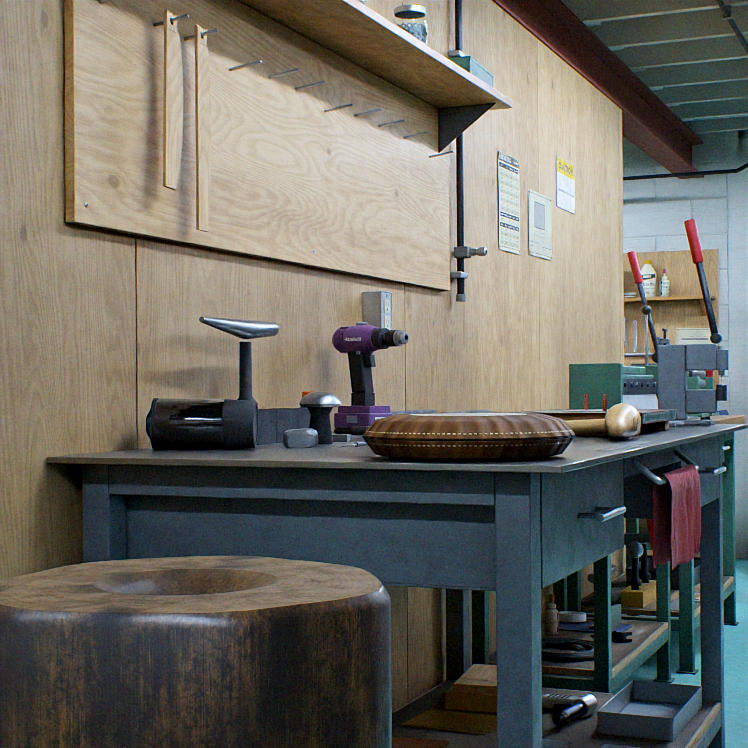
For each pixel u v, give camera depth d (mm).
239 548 2015
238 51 2545
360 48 2915
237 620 1090
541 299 4522
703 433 2749
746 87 6383
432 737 2977
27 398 1982
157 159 2279
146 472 2021
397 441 1811
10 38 1953
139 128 2229
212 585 1328
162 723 1081
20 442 1966
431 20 3568
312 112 2842
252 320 2460
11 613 1119
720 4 4681
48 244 2032
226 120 2500
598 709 3222
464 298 3689
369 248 3119
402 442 1806
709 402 3290
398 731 3031
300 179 2786
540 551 1829
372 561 1930
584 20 5037
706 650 3298
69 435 2076
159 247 2320
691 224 3311
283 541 1986
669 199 7650
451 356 3690
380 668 1182
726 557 5425
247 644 1089
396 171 3277
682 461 2824
